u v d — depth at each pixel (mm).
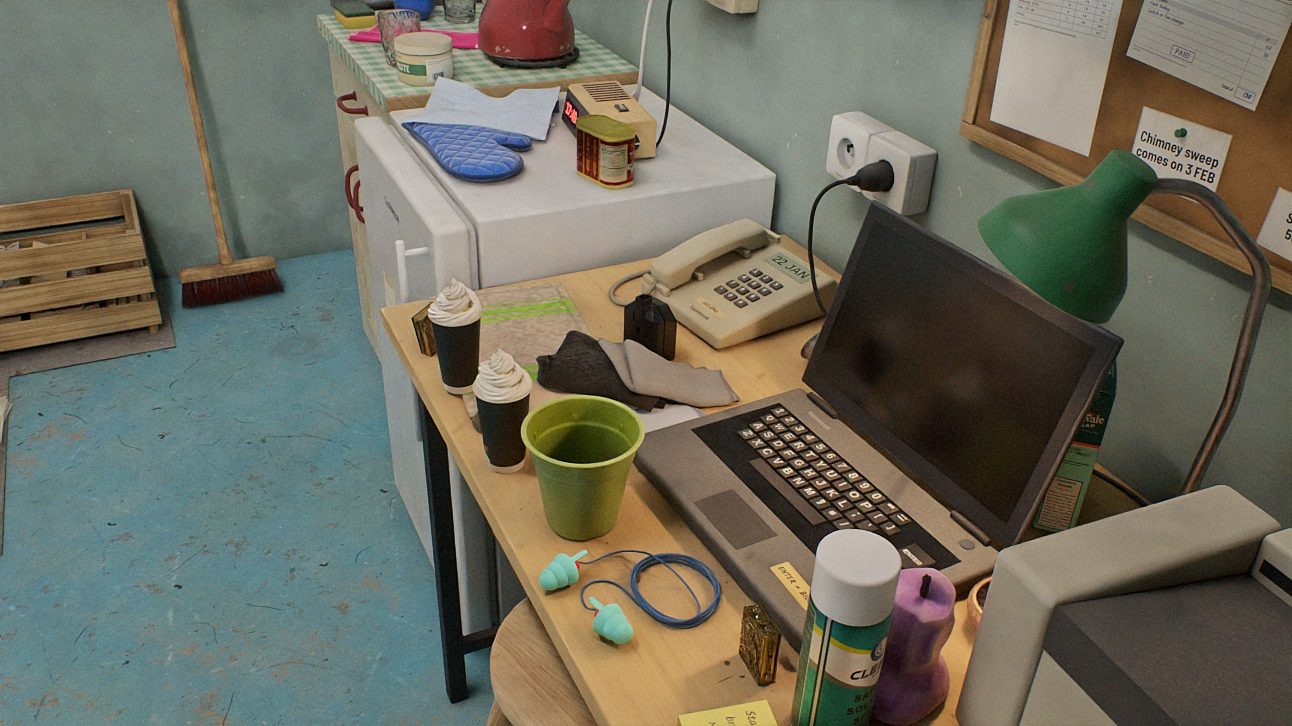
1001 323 1017
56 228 2874
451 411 1226
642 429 1017
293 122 3013
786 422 1185
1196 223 1006
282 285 3055
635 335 1316
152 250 3014
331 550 2114
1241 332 891
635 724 857
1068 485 1045
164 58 2787
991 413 1023
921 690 858
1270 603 781
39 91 2698
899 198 1342
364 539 2145
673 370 1277
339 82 2303
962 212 1311
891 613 772
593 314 1434
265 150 3017
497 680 1275
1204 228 999
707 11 1772
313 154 3083
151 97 2819
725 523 1036
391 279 1794
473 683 1840
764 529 1031
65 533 2129
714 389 1266
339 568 2071
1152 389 1106
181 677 1829
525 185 1578
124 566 2055
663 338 1305
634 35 2040
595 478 983
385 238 1767
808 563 992
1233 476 1040
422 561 2096
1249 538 794
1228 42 939
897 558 761
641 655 920
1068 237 837
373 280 1956
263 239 3141
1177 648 711
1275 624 759
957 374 1058
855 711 807
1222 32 942
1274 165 925
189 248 3058
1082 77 1090
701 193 1609
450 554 1634
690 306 1408
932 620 820
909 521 1046
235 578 2038
